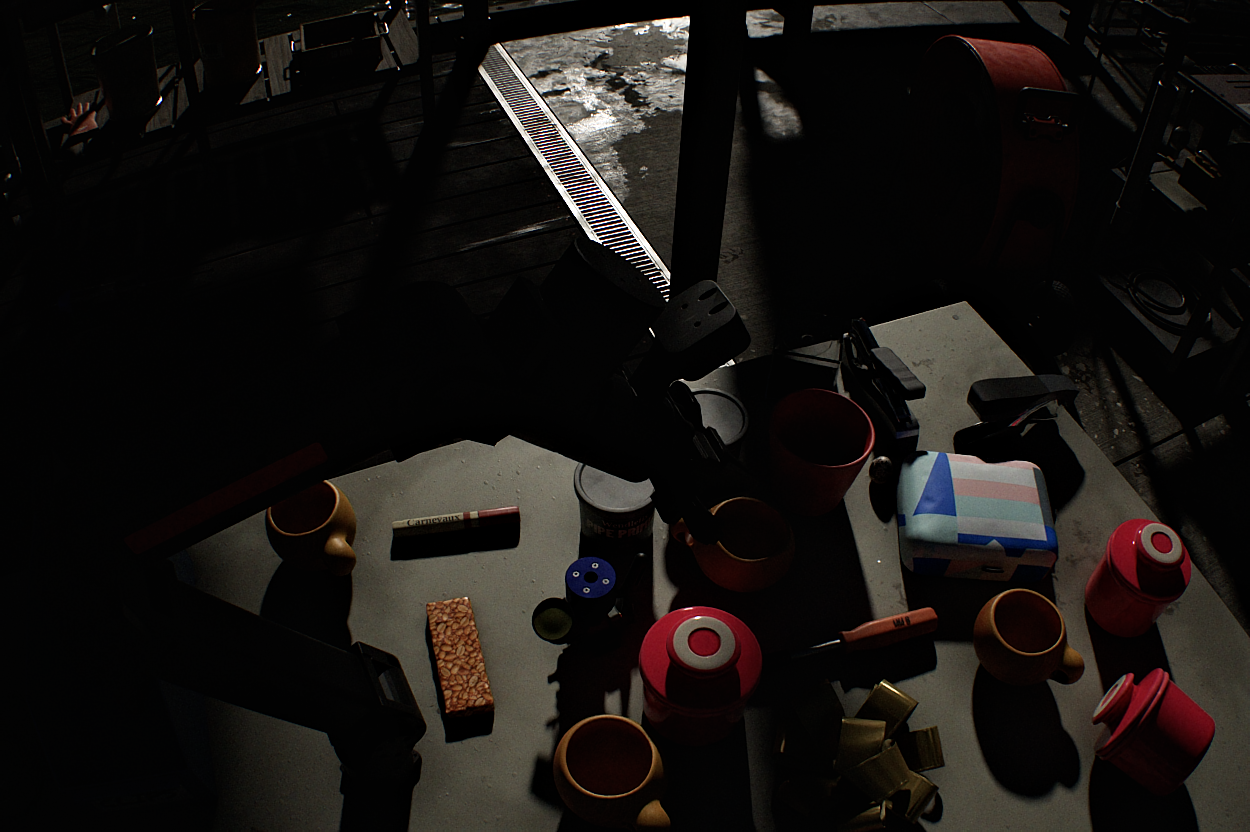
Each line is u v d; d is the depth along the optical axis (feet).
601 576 2.635
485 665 2.735
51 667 2.267
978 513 3.001
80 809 2.141
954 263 8.352
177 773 2.157
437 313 1.538
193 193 9.367
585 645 2.808
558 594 2.929
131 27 8.609
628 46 12.092
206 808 2.301
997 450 3.457
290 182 9.507
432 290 1.584
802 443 3.303
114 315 7.915
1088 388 7.927
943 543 2.941
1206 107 7.243
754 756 2.579
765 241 9.075
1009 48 7.228
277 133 10.266
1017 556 2.932
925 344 3.851
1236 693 2.712
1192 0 14.283
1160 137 7.060
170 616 1.601
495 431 1.610
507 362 1.633
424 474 3.228
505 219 9.108
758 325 8.202
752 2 13.584
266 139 10.169
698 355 1.760
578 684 2.714
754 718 2.666
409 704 2.204
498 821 2.393
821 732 2.526
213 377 7.414
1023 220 7.117
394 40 10.114
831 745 2.534
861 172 10.131
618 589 2.837
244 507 1.479
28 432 6.828
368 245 8.759
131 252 8.605
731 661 2.391
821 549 3.104
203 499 1.423
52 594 1.293
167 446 1.425
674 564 3.034
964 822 2.435
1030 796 2.487
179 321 7.887
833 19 13.348
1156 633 2.893
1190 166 7.151
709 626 2.456
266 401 1.466
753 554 3.032
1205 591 3.018
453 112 10.622
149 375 7.389
